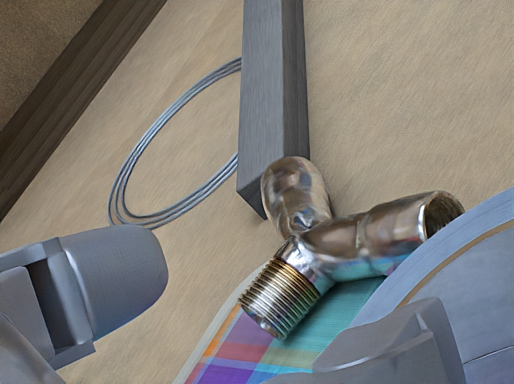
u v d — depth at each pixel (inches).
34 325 10.05
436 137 17.96
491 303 12.49
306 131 20.64
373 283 16.27
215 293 19.27
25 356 7.06
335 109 20.70
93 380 20.06
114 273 11.11
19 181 31.19
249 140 20.33
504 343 12.72
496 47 18.52
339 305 16.46
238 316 18.02
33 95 31.48
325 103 21.10
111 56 32.77
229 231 20.34
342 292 16.62
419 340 7.87
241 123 21.00
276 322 16.20
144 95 27.35
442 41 19.77
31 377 6.83
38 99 31.55
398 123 18.97
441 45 19.71
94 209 24.89
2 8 28.52
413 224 14.87
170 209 22.41
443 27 20.07
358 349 8.17
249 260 19.25
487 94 17.80
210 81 25.13
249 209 20.38
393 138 18.77
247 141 20.36
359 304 16.17
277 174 18.09
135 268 11.32
